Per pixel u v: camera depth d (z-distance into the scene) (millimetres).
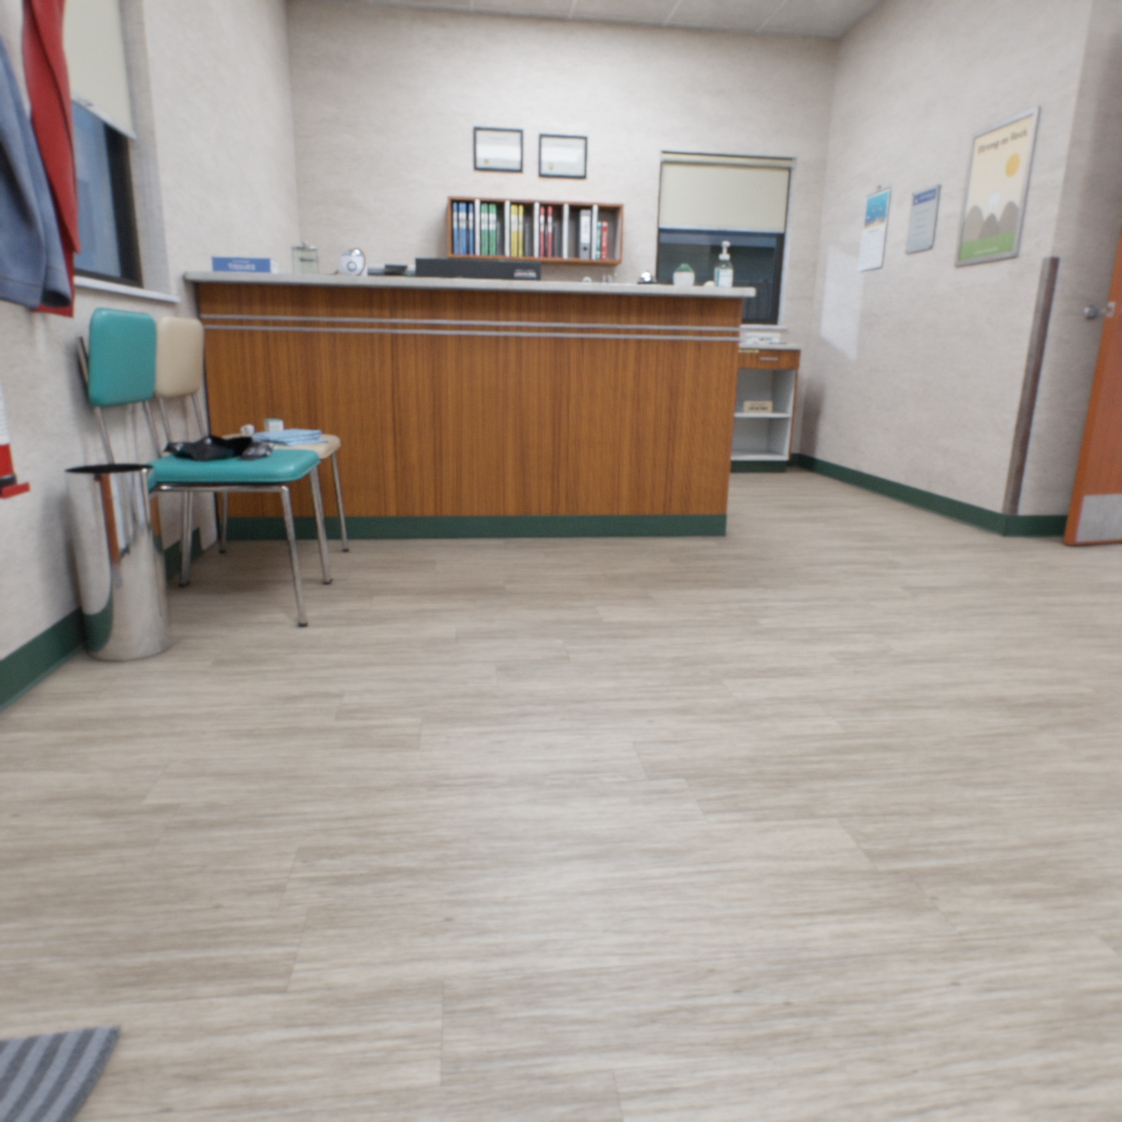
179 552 2838
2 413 1464
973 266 3841
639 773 1516
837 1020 959
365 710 1759
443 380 3225
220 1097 845
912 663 2095
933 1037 938
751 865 1248
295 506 3279
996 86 3662
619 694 1868
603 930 1101
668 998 987
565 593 2647
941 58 4074
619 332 3264
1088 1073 894
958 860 1271
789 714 1780
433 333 3173
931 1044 928
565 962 1042
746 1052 912
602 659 2080
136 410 2485
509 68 4977
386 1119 824
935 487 4171
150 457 2592
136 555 1966
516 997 984
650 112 5142
